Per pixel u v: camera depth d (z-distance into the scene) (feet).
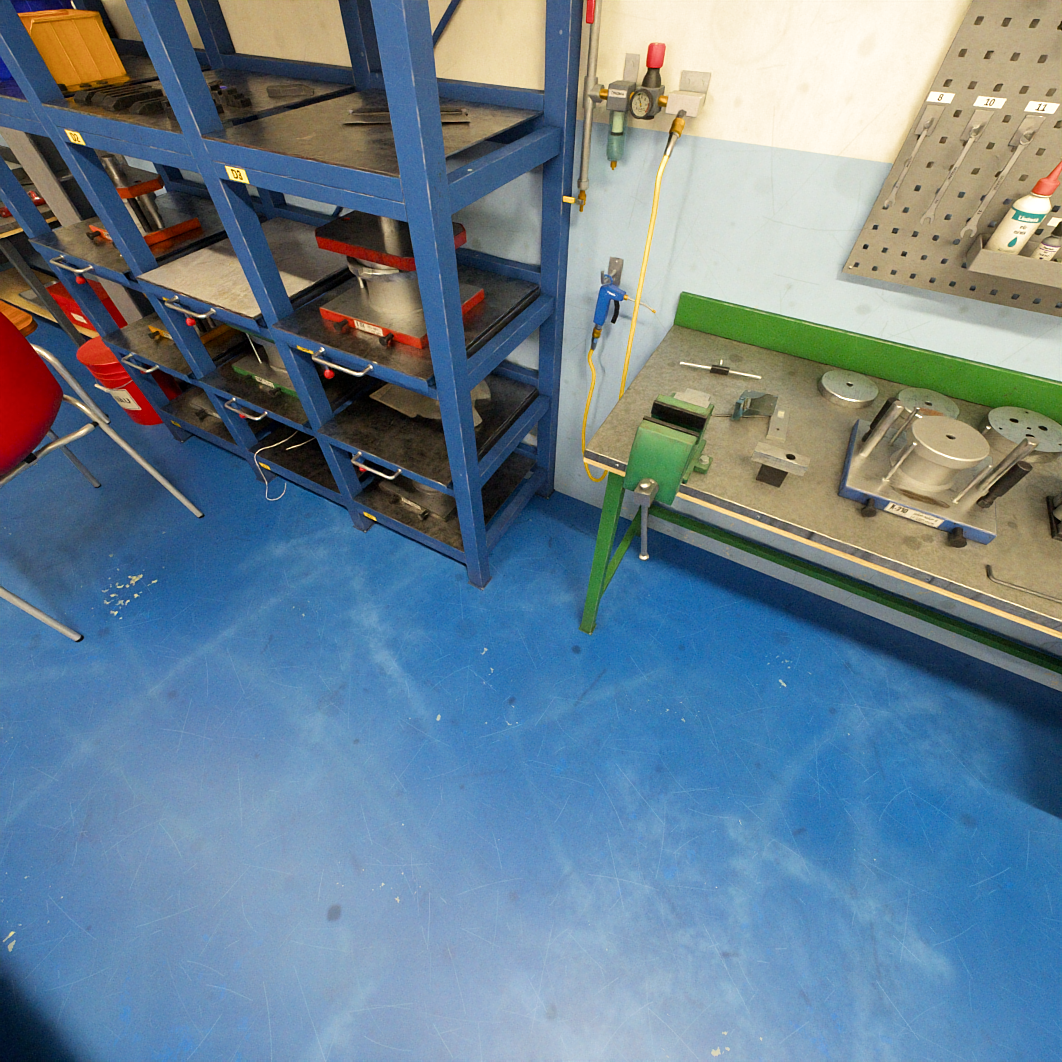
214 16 4.637
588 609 5.374
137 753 4.904
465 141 3.242
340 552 6.478
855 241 3.556
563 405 5.996
